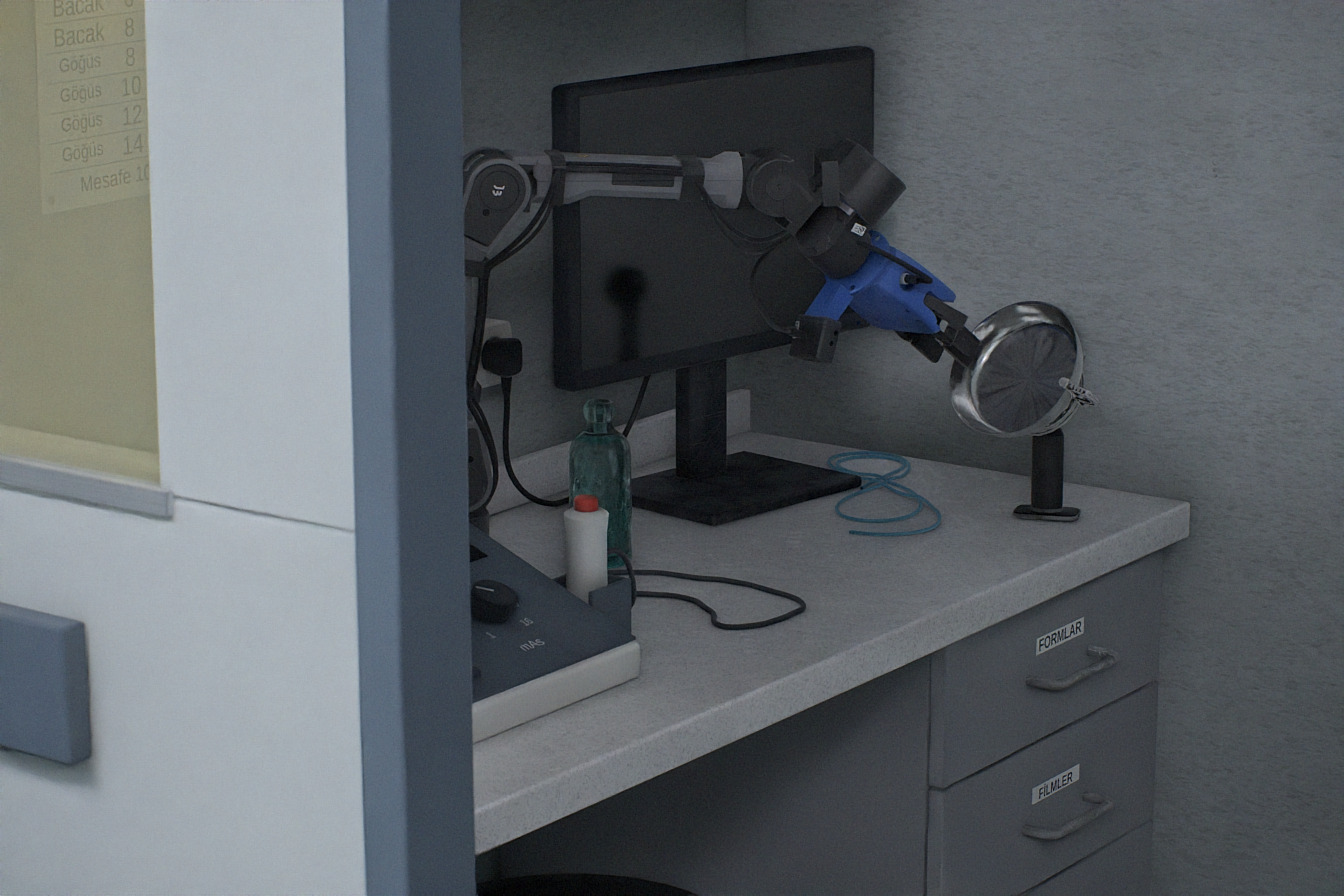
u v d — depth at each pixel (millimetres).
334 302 1717
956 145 3856
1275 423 3685
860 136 3833
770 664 3155
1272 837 3784
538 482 3744
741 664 3155
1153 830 3875
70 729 1872
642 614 3316
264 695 1801
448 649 1763
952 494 3768
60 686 1865
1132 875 3811
